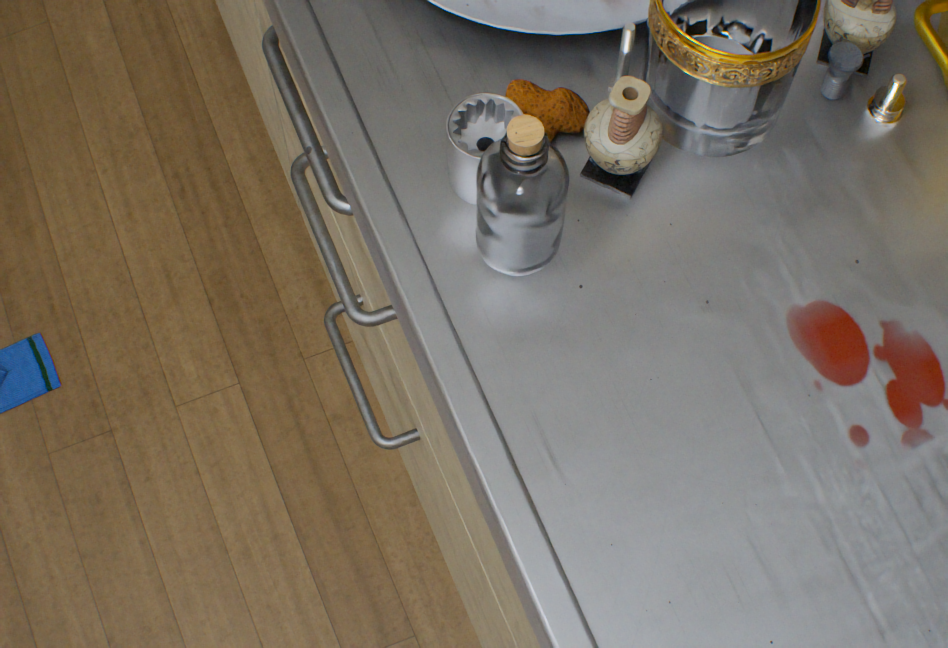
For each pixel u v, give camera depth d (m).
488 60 0.704
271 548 1.470
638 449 0.623
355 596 1.450
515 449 0.622
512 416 0.629
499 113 0.650
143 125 1.677
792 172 0.680
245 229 1.621
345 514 1.486
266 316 1.577
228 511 1.486
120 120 1.680
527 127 0.571
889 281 0.656
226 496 1.492
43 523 1.478
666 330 0.646
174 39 1.728
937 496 0.614
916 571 0.600
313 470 1.505
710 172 0.679
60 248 1.610
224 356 1.557
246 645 1.428
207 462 1.508
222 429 1.523
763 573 0.600
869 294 0.653
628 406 0.631
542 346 0.642
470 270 0.657
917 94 0.699
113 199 1.636
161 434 1.520
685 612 0.593
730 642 0.588
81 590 1.449
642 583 0.598
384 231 0.661
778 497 0.614
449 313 0.649
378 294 1.048
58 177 1.649
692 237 0.665
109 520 1.480
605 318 0.648
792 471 0.618
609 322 0.647
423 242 0.663
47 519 1.480
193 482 1.498
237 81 1.703
